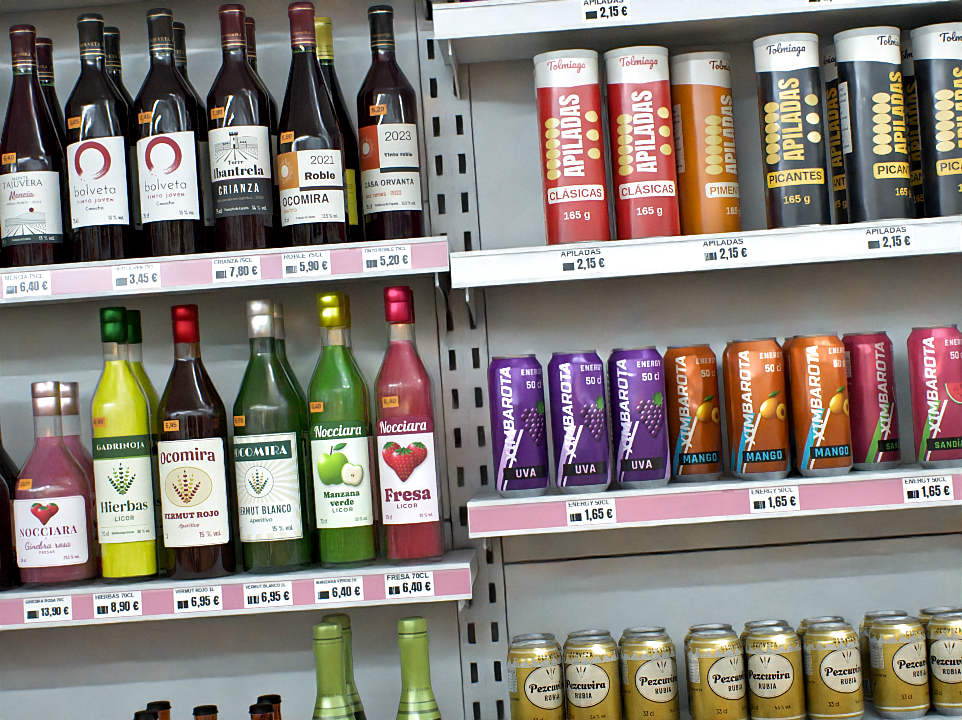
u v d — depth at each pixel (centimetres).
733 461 242.1
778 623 241.1
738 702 230.9
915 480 228.1
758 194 252.9
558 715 233.8
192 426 233.4
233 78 235.0
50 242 235.6
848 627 231.2
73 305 255.5
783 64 231.7
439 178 254.2
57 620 230.9
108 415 234.0
